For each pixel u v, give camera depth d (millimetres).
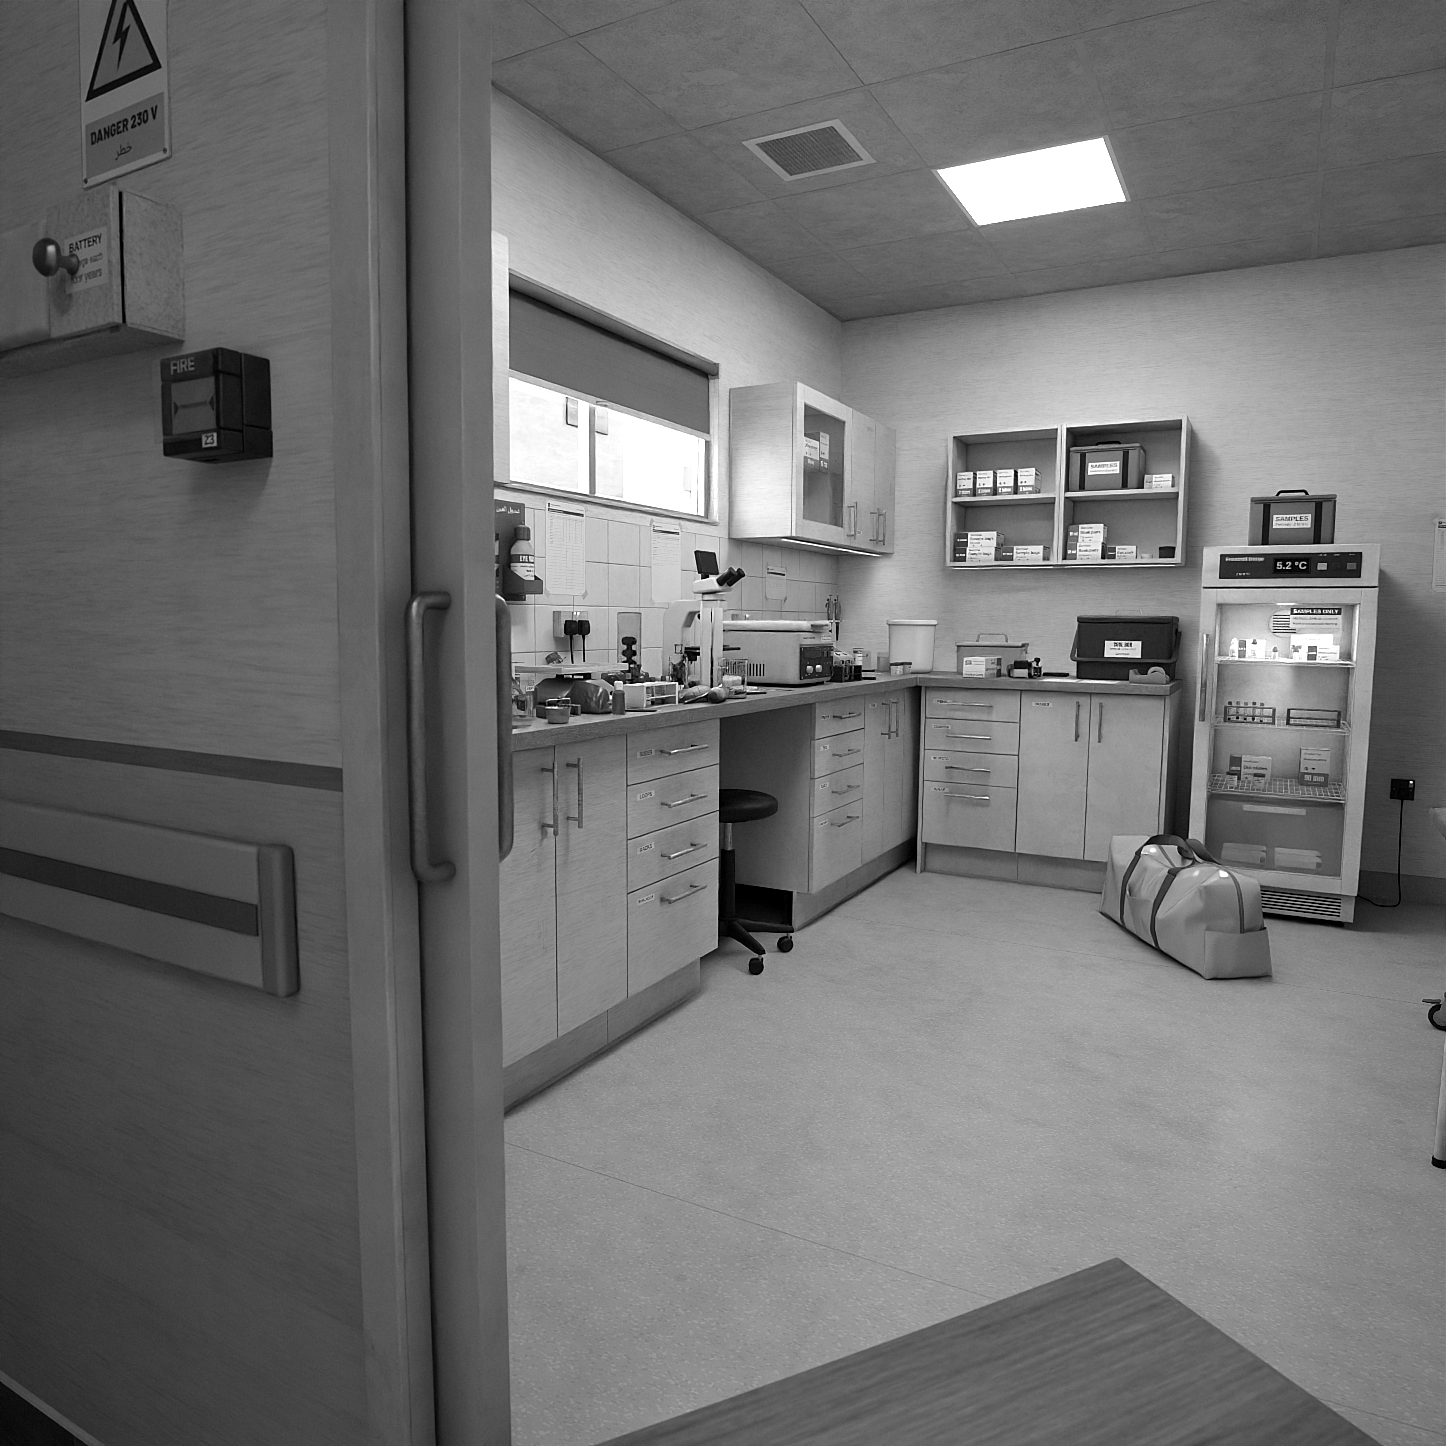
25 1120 1245
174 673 1018
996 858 4571
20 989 1222
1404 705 4187
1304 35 2591
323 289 873
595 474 3537
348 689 883
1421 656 4143
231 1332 1070
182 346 971
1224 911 3278
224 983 1021
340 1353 984
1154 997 3141
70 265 924
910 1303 1714
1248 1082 2551
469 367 865
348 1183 955
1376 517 4179
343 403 858
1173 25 2566
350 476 861
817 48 2707
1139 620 4373
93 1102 1163
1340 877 3810
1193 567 4533
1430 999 2904
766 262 4367
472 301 863
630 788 2659
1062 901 4231
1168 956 3531
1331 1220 1948
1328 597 3751
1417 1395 1490
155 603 1024
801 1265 1816
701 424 4098
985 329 4883
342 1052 942
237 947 970
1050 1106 2426
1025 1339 846
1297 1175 2113
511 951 2272
